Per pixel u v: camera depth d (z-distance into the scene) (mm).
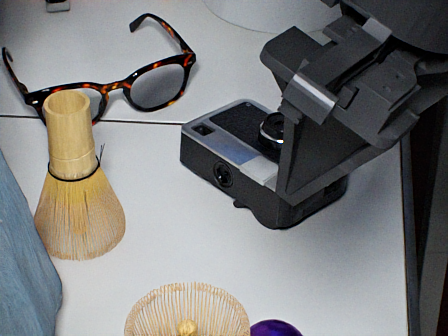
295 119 379
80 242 760
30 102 829
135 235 765
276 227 758
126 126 862
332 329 694
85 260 746
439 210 1265
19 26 979
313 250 749
